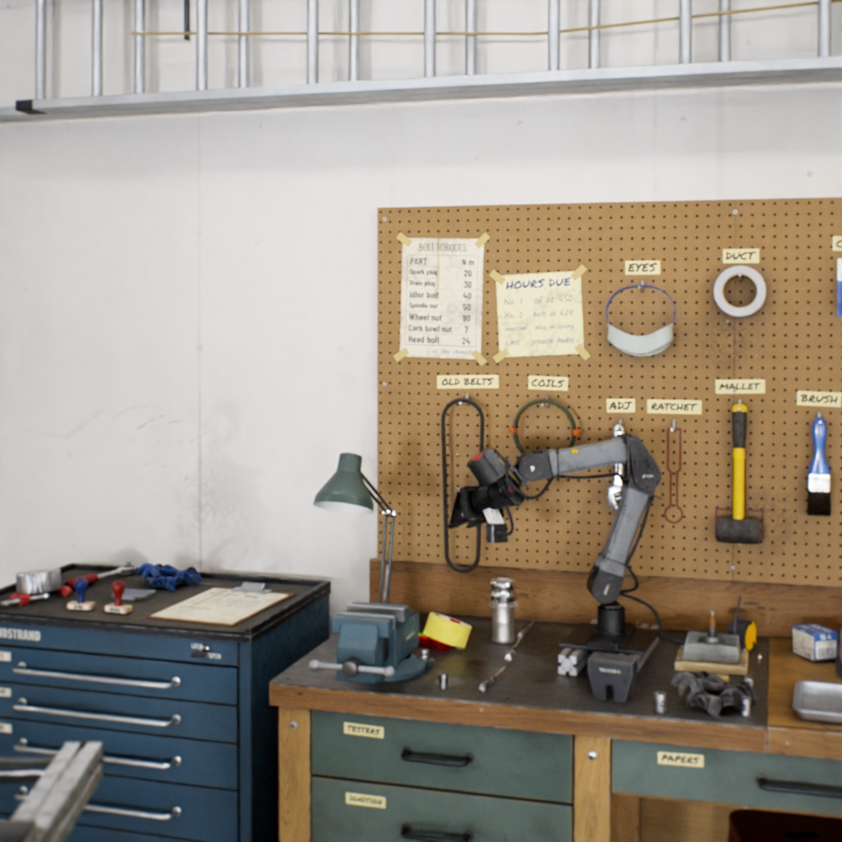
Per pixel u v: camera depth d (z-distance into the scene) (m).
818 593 2.682
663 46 2.784
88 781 1.237
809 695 2.289
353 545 3.019
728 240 2.700
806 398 2.660
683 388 2.734
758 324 2.686
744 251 2.690
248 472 3.094
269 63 3.056
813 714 2.148
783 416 2.675
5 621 2.690
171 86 3.133
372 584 2.973
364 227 2.994
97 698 2.634
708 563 2.726
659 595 2.780
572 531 2.811
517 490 2.500
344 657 2.288
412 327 2.907
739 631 2.574
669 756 2.197
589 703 2.257
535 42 2.867
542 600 2.856
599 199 2.832
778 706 2.237
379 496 2.735
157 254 3.154
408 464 2.918
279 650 2.682
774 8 2.612
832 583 2.653
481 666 2.495
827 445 2.650
